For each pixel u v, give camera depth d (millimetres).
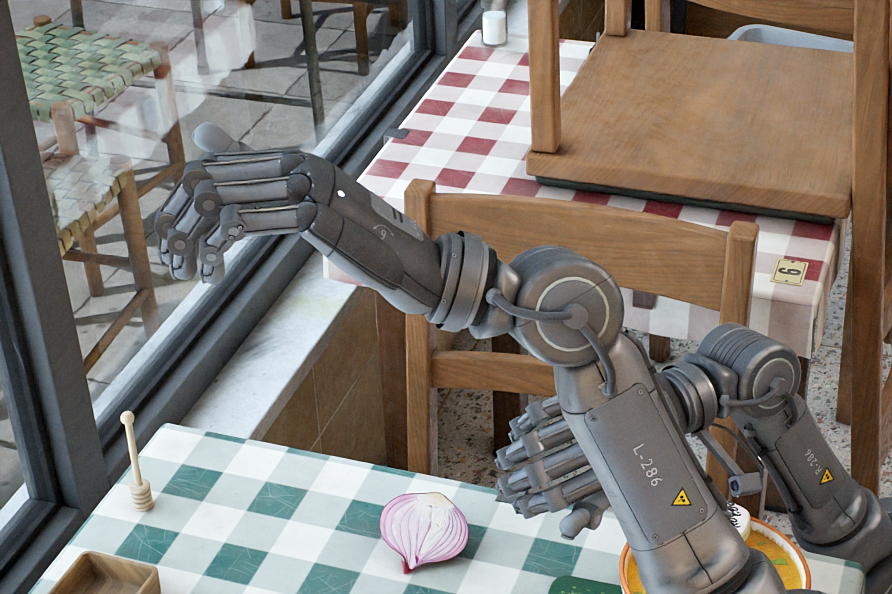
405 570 1387
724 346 1417
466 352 1855
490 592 1368
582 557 1401
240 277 2142
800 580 1286
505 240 1765
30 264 1593
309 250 2288
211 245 944
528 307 990
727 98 2029
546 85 1865
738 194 1856
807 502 1502
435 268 984
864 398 1960
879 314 1888
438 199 1751
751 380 1389
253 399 2015
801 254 1806
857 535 1531
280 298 2208
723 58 2128
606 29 2195
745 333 1424
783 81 2064
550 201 1736
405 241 976
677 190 1880
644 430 1029
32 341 1648
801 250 1813
